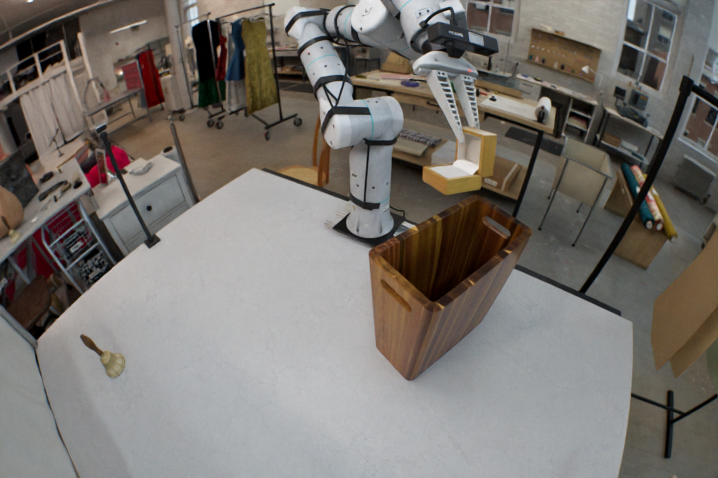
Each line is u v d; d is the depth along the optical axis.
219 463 0.475
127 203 1.260
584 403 0.559
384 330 0.601
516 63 4.027
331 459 0.510
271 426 0.555
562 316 0.760
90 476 0.355
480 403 0.597
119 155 2.133
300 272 0.888
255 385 0.624
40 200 1.028
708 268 0.591
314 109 4.427
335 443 0.537
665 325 0.776
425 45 0.418
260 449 0.513
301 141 3.469
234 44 2.942
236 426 0.545
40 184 1.219
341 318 0.774
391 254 0.523
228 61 3.182
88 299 0.754
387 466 0.501
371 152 0.790
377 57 5.191
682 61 2.173
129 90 4.705
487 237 0.640
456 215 0.598
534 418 0.554
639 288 1.790
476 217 0.644
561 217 2.441
